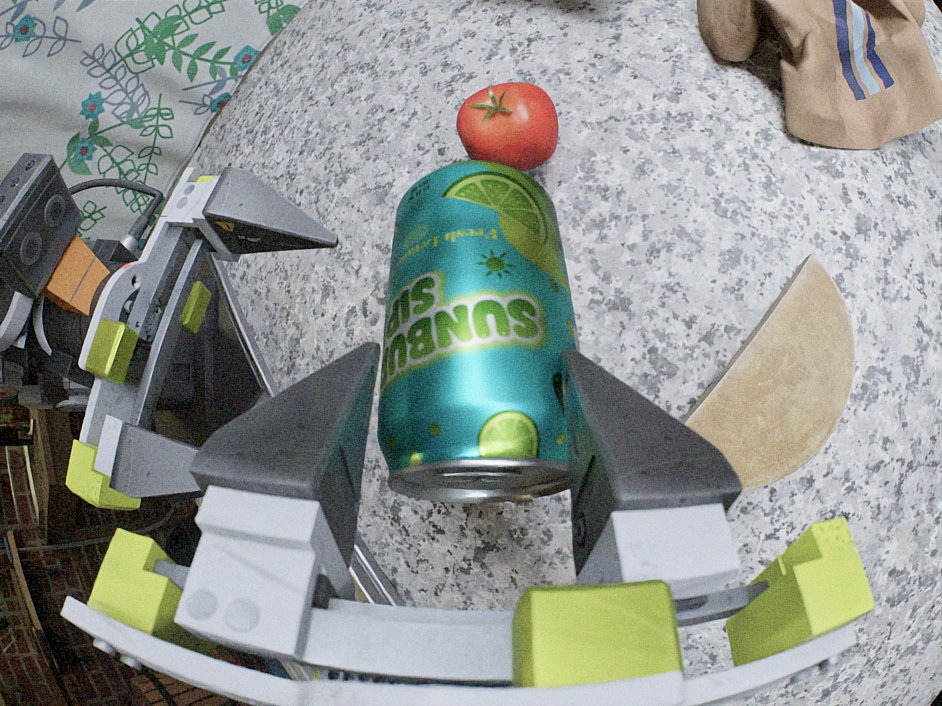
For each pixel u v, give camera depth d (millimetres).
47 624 905
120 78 364
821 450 193
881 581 158
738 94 220
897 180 167
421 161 329
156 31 345
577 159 271
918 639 126
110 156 438
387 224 339
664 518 71
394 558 320
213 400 381
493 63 304
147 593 67
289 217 171
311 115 398
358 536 332
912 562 147
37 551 1074
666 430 88
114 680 985
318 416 90
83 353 139
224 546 68
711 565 63
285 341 386
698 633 215
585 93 270
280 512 71
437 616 75
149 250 170
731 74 221
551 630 52
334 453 83
